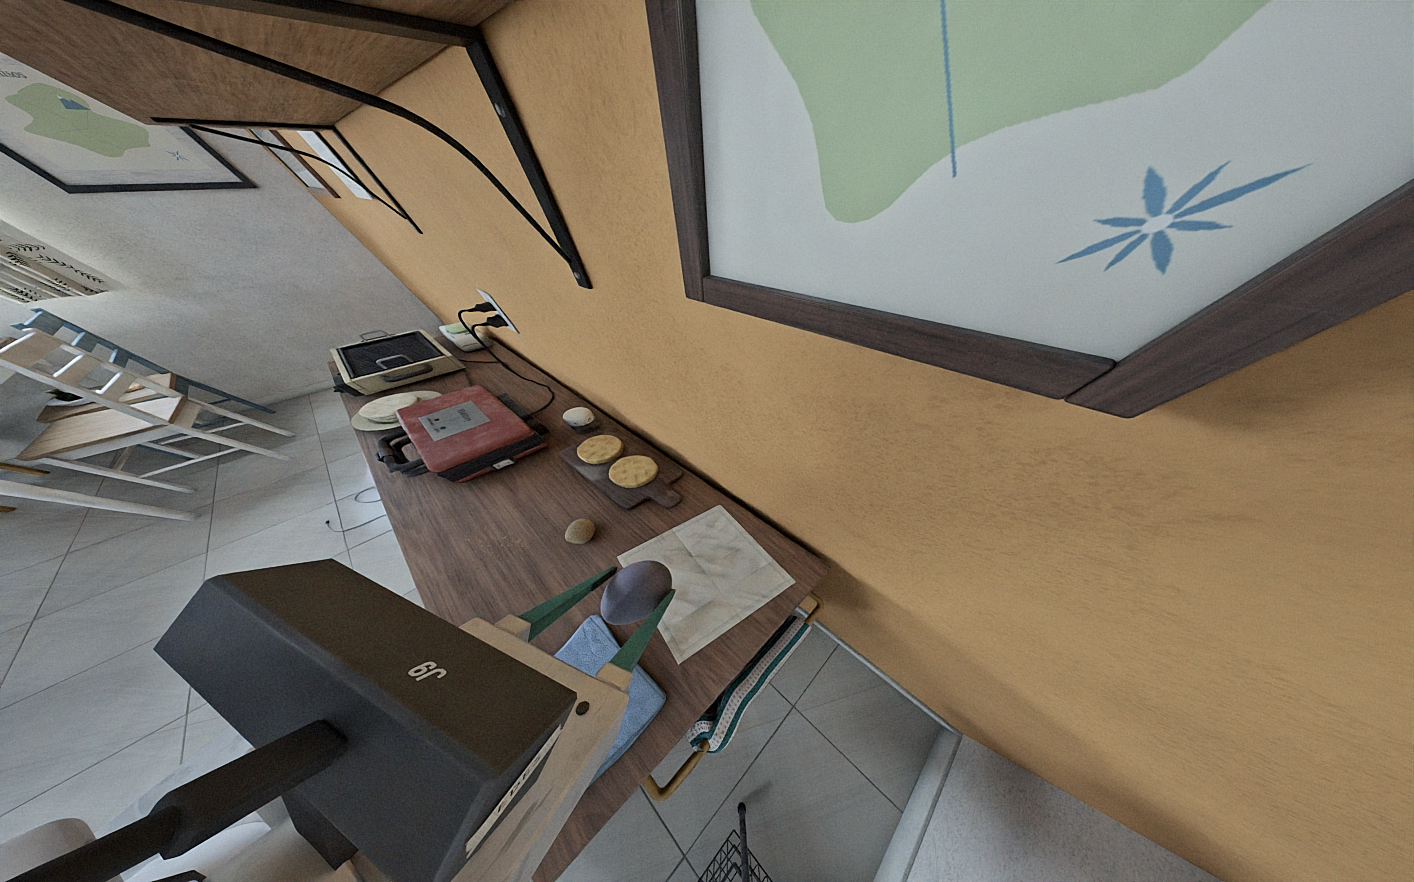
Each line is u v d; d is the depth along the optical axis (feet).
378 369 2.542
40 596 3.740
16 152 3.866
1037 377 0.348
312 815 0.249
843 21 0.269
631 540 1.515
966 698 1.709
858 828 2.354
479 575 1.390
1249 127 0.195
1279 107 0.186
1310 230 0.206
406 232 2.361
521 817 0.338
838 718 2.828
